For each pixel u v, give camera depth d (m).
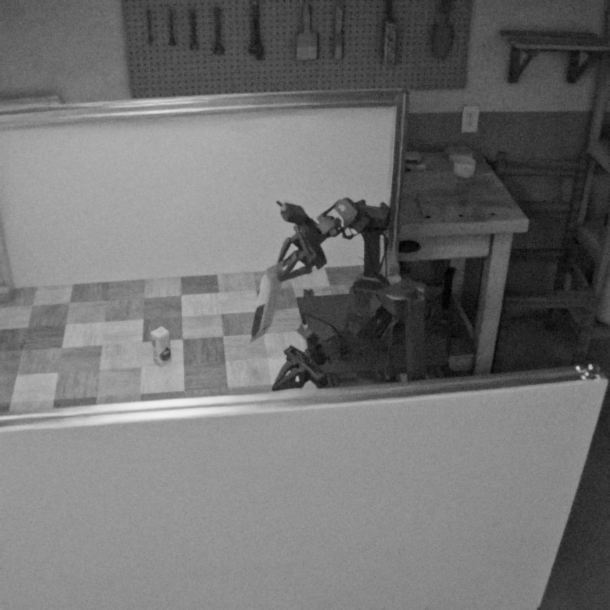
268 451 1.309
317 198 2.648
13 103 3.038
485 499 1.446
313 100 2.421
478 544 1.516
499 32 3.175
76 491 1.305
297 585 1.510
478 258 3.756
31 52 3.007
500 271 3.095
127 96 3.153
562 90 3.341
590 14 3.167
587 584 2.659
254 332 1.888
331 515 1.413
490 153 3.468
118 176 2.513
